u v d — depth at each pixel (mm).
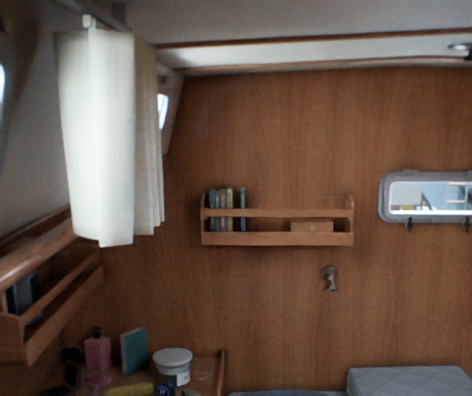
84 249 2422
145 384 2239
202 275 2508
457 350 2676
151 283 2509
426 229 2492
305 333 2614
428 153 2393
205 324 2578
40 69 747
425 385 2462
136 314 2549
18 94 697
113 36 624
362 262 2524
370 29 1151
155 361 2291
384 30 1178
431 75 2299
